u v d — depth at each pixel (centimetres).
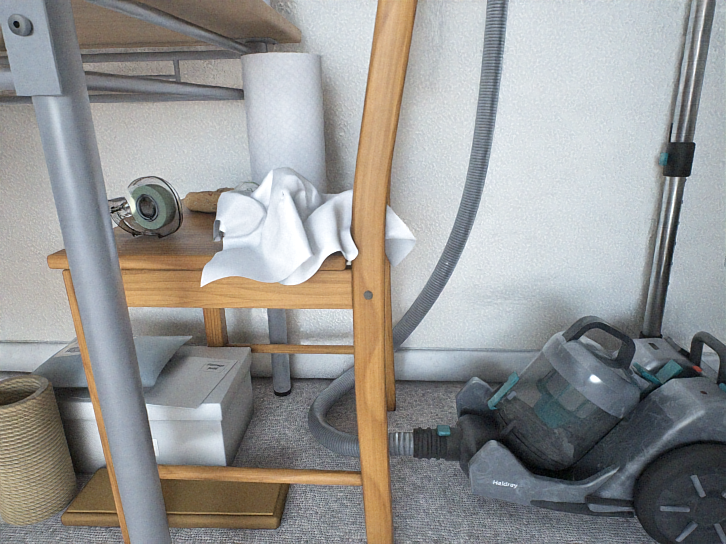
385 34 46.3
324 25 92.3
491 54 88.5
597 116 94.0
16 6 33.1
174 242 60.3
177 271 56.3
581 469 76.2
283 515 76.6
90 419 82.5
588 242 102.0
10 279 114.6
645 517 66.7
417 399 106.4
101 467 85.7
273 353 104.9
